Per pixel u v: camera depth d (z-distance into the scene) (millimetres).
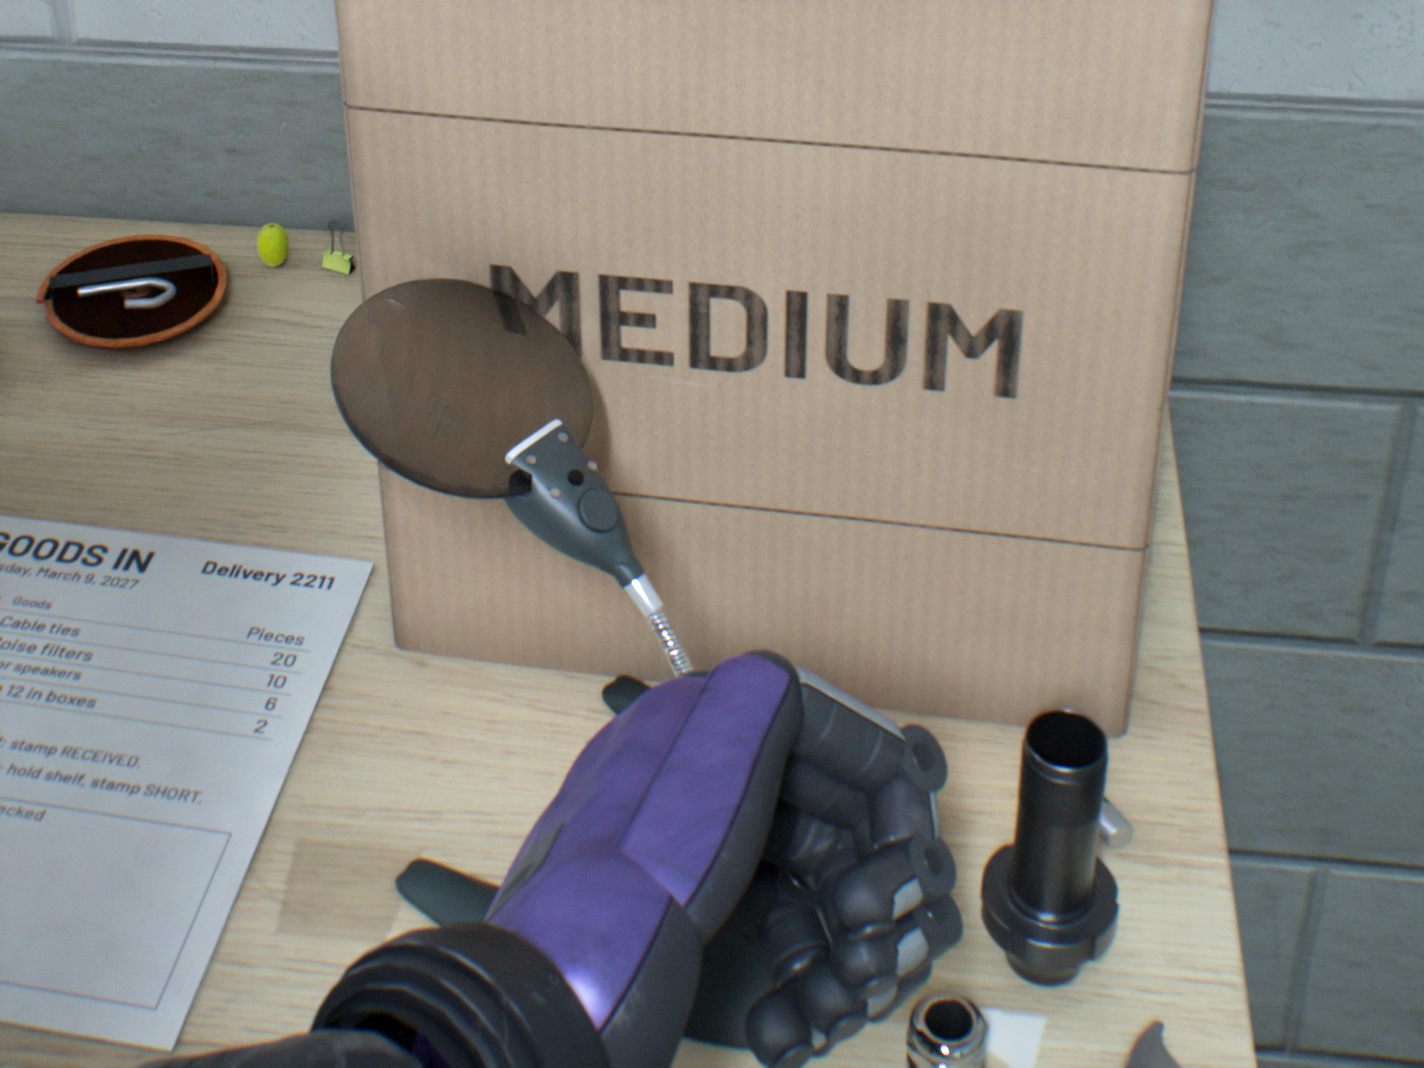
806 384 955
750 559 1008
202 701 1051
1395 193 1286
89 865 971
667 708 758
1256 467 1394
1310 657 1462
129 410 1242
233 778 1010
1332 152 1279
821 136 894
